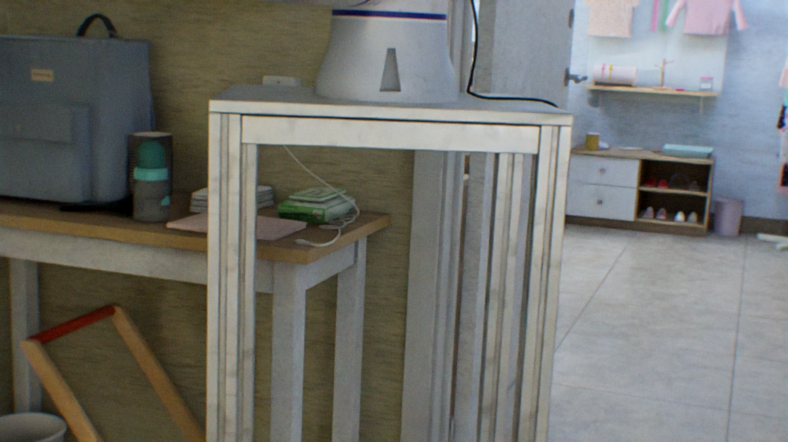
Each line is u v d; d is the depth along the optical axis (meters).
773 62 5.826
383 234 2.056
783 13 5.763
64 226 1.815
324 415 2.177
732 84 5.921
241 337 1.633
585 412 3.054
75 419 1.941
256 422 2.237
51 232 1.829
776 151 5.906
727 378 3.417
